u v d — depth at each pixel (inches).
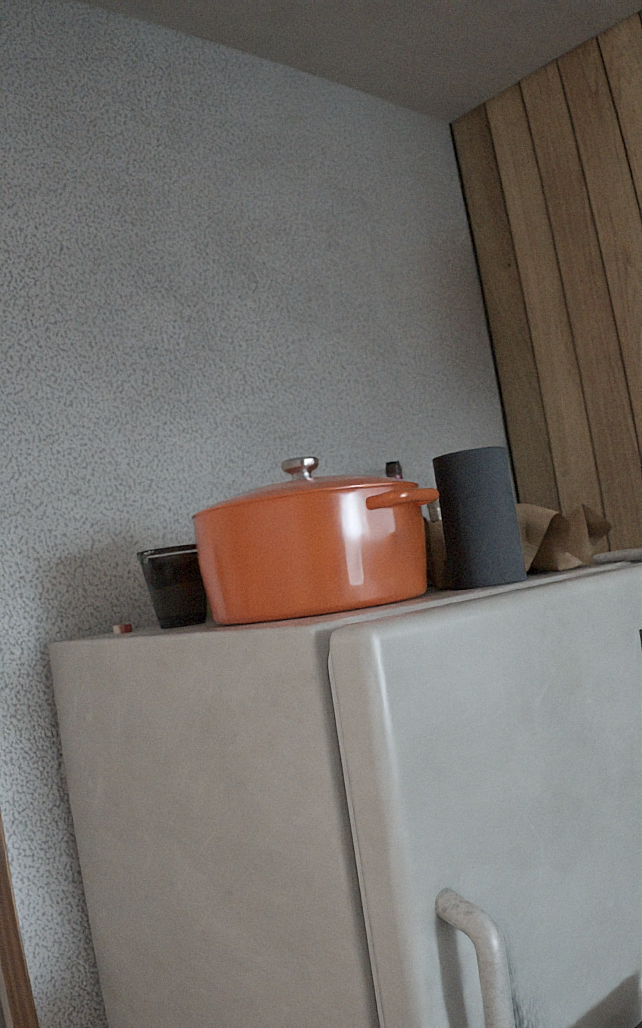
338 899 25.21
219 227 54.12
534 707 27.91
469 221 71.66
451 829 24.57
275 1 52.72
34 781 41.10
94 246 47.97
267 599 30.79
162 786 33.24
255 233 56.02
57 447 44.75
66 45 48.56
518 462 69.30
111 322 47.99
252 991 29.29
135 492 47.39
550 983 26.50
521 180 67.06
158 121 52.22
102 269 48.10
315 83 62.24
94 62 49.71
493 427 69.32
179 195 52.43
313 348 57.77
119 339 48.17
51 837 41.15
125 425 47.61
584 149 62.30
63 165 47.37
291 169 59.12
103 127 49.49
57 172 47.05
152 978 35.42
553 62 63.62
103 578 45.33
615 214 60.82
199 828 31.26
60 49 48.25
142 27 52.48
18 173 45.45
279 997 28.01
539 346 67.00
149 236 50.53
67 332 46.10
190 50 54.81
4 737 40.52
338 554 30.48
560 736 28.61
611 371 62.17
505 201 68.54
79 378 46.18
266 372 54.79
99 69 49.87
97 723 37.50
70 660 39.32
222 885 30.30
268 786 27.64
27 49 46.79
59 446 44.84
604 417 62.90
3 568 41.87
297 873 26.73
